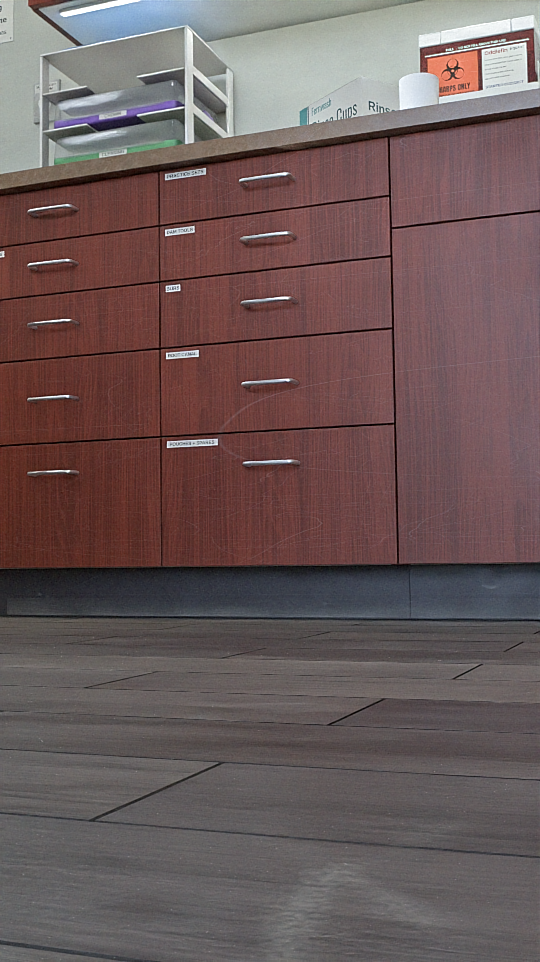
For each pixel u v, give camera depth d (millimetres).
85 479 2200
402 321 1986
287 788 579
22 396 2263
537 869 424
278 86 2722
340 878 416
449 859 440
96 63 2679
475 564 1995
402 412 1976
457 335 1948
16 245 2298
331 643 1518
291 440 2049
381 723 796
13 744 727
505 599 1972
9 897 398
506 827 489
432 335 1965
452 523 1933
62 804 548
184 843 470
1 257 2301
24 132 2982
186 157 2126
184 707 895
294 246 2068
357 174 2032
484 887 402
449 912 374
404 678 1080
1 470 2271
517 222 1922
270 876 420
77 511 2202
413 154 1996
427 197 1982
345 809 529
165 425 2143
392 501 1974
